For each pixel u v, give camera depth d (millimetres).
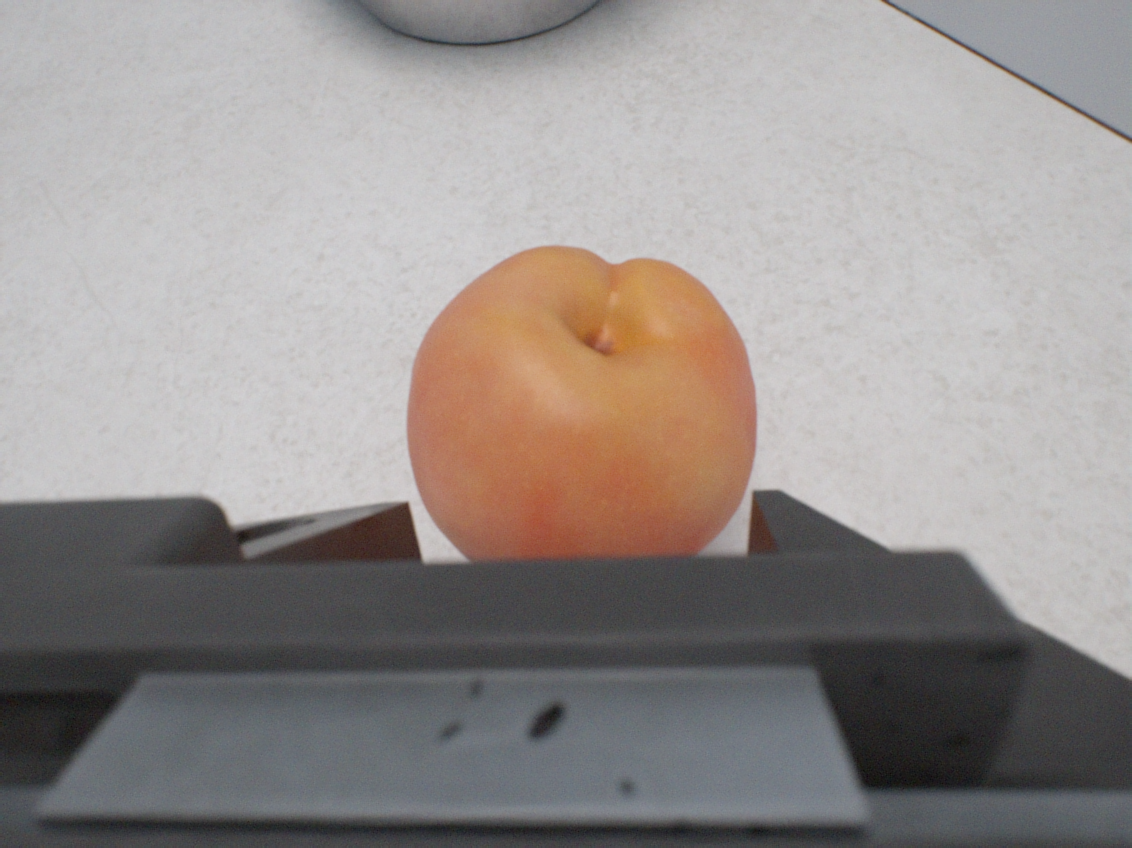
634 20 276
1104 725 52
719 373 114
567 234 219
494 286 113
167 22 299
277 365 200
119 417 195
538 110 251
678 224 218
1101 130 226
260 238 227
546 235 219
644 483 105
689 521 114
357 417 189
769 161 229
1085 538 159
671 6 279
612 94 253
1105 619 150
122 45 293
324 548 67
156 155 253
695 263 209
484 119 251
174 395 197
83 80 281
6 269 228
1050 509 163
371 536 80
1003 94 238
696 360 112
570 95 254
